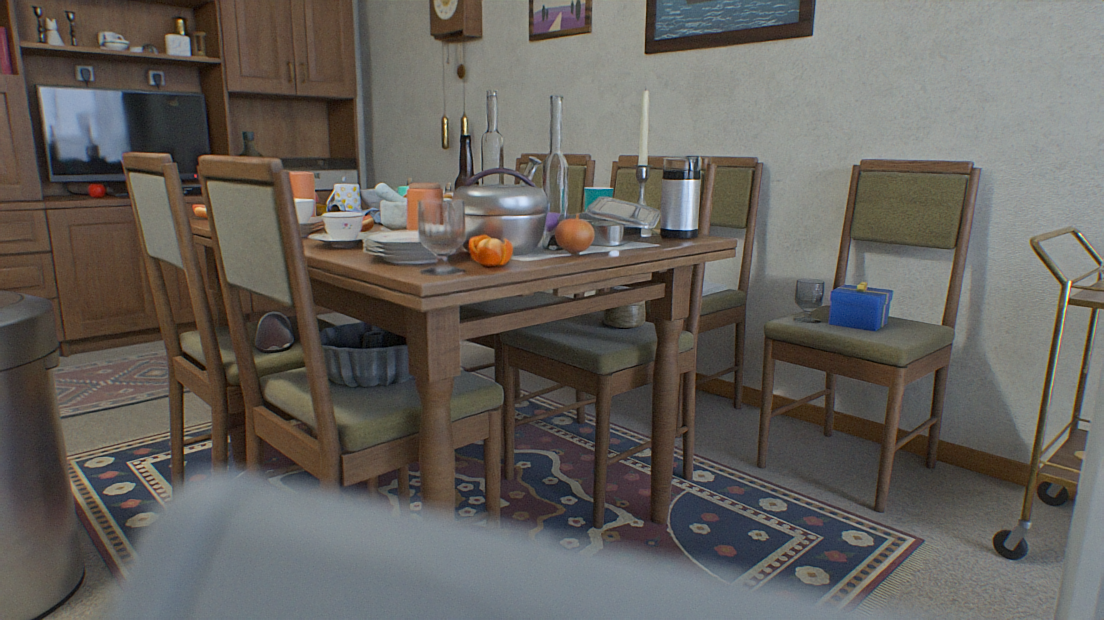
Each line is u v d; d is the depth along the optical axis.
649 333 1.961
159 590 0.254
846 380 2.507
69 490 1.590
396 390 1.486
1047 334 2.048
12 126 3.101
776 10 2.481
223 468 1.684
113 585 1.621
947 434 2.288
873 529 1.876
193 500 0.272
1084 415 2.012
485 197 1.349
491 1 3.559
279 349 1.748
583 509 1.966
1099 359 1.968
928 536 1.858
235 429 2.049
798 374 2.638
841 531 1.865
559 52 3.274
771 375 2.175
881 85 2.276
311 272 1.404
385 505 0.267
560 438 2.443
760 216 2.655
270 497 0.270
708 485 2.113
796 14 2.431
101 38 3.446
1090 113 1.902
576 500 2.016
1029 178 2.024
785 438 2.478
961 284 2.104
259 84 3.777
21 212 3.110
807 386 2.619
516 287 1.258
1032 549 1.802
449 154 4.002
